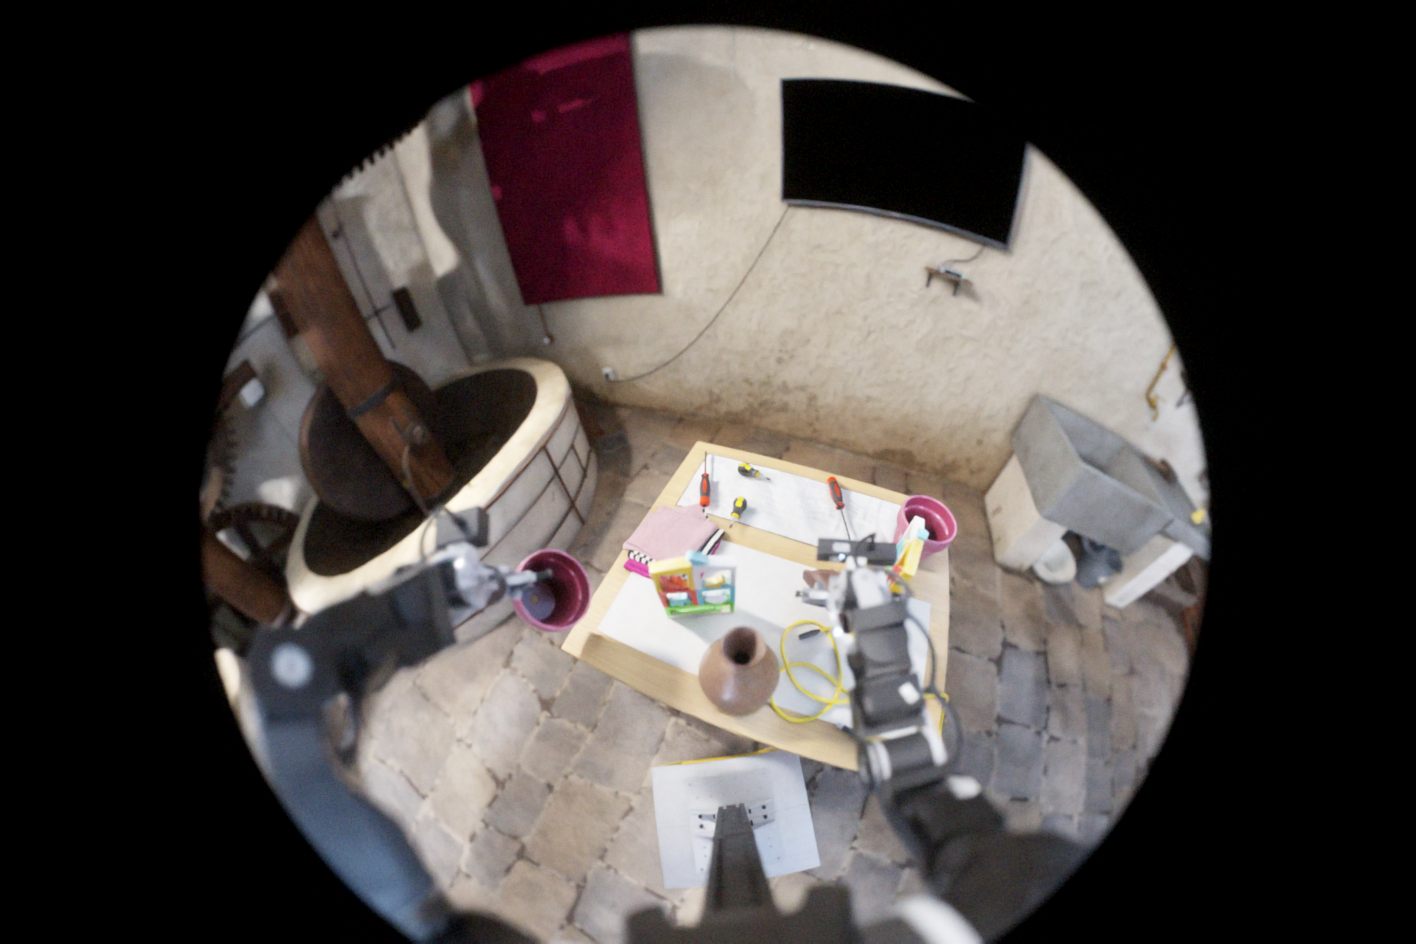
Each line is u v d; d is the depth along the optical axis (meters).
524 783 0.974
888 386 1.577
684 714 1.163
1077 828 0.515
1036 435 1.113
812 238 1.152
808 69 0.487
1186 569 0.882
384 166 0.906
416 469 1.487
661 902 0.703
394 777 0.892
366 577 0.902
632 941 0.090
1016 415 1.283
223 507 0.780
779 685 0.564
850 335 1.462
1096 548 1.118
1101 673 0.917
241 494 1.053
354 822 0.069
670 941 0.091
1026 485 1.256
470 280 1.940
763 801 0.581
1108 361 0.763
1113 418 0.908
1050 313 0.829
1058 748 0.789
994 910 0.053
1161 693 0.673
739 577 0.713
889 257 1.071
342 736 0.951
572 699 1.204
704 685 0.514
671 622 0.657
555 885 0.718
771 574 0.712
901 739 0.265
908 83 0.392
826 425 1.956
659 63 0.567
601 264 1.557
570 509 1.637
